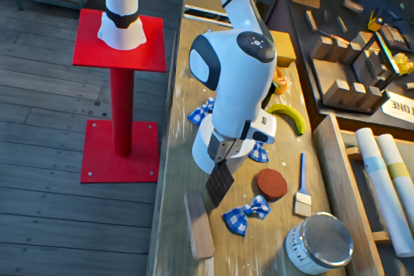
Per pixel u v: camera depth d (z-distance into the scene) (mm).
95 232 1536
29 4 2423
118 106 1430
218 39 510
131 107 1480
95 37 1145
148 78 2245
